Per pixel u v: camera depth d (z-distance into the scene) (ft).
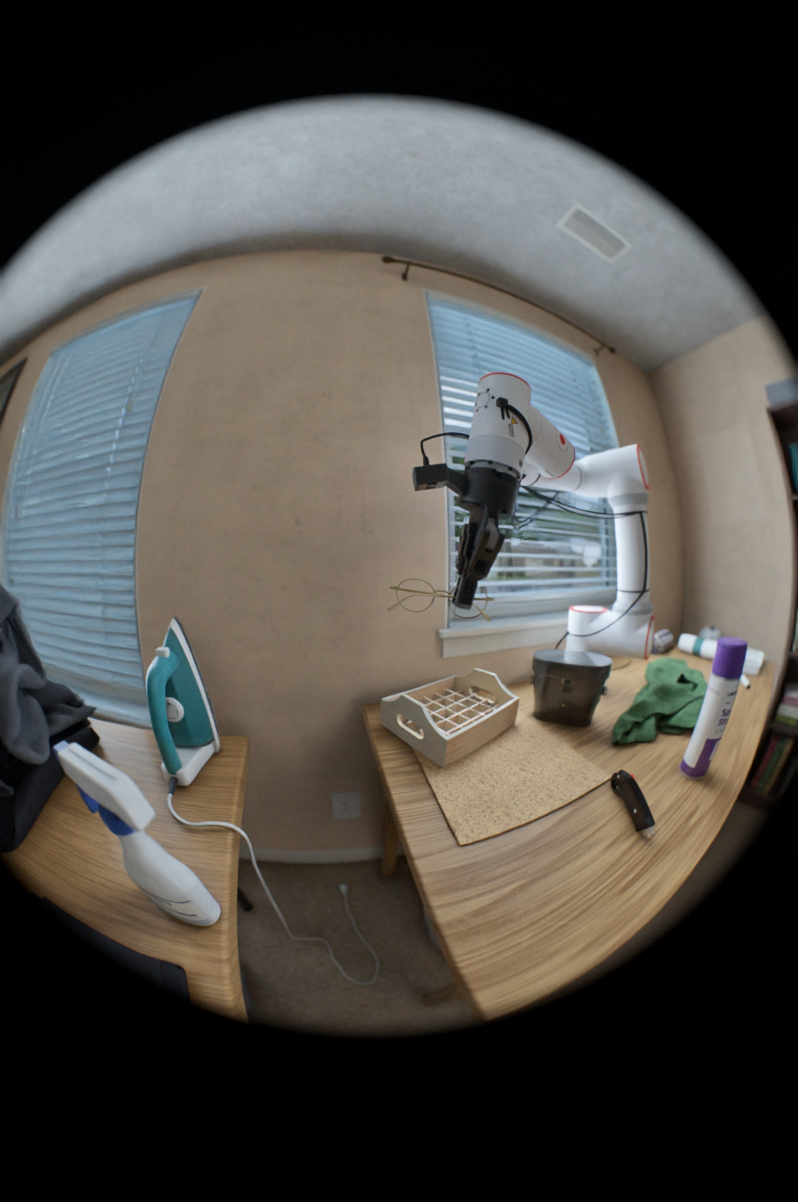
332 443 2.247
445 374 2.590
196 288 1.935
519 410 0.957
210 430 2.078
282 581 2.185
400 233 1.926
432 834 0.825
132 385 1.997
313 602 2.222
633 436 2.968
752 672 0.815
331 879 1.898
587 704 1.406
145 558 1.988
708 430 2.195
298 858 2.110
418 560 2.357
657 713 1.129
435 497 2.384
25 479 1.701
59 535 1.859
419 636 2.358
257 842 2.080
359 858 2.223
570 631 2.141
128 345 1.963
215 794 1.025
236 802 1.013
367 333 2.297
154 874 0.280
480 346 2.593
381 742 1.601
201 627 2.073
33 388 1.506
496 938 0.252
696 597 2.937
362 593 2.283
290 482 2.195
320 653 2.228
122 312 1.747
